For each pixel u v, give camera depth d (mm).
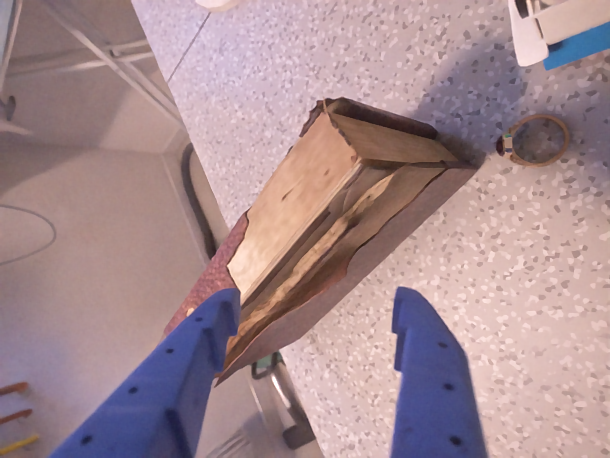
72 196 1481
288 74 245
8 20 710
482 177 176
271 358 1266
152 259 1569
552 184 159
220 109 290
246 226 138
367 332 222
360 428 230
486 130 173
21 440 1048
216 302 92
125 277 1458
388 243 185
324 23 224
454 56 179
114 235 1513
